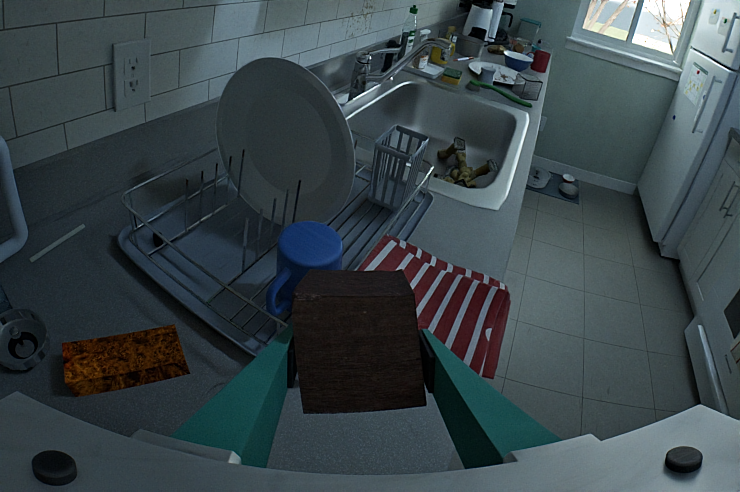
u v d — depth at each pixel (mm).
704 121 1860
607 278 1729
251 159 544
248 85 531
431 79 1438
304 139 523
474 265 573
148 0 493
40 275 257
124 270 338
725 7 1986
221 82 700
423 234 622
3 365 136
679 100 2329
